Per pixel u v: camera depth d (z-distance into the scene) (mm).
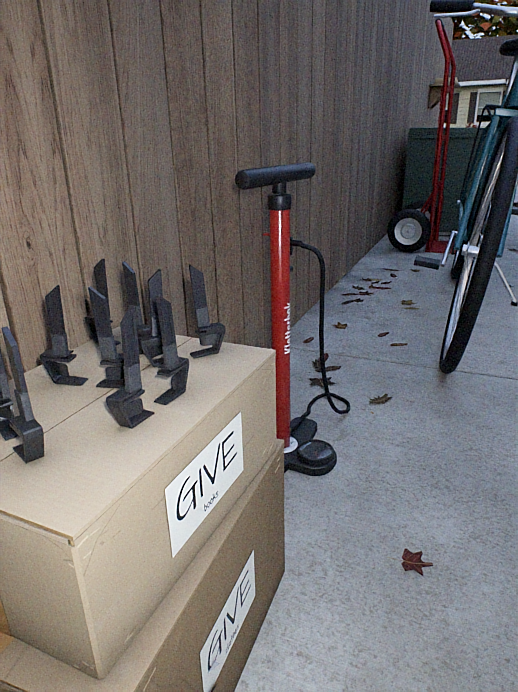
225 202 1205
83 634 393
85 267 797
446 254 1933
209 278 1179
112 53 792
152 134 912
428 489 1005
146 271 948
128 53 826
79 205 768
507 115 1405
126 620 428
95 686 406
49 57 684
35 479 414
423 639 708
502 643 700
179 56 958
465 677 657
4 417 489
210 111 1088
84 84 747
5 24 617
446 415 1266
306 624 734
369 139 2549
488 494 987
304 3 1508
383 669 670
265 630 726
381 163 2918
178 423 490
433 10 1455
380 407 1310
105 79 785
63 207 740
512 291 2227
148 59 875
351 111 2160
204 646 530
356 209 2481
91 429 484
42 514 375
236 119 1206
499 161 1385
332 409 1306
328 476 1050
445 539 881
